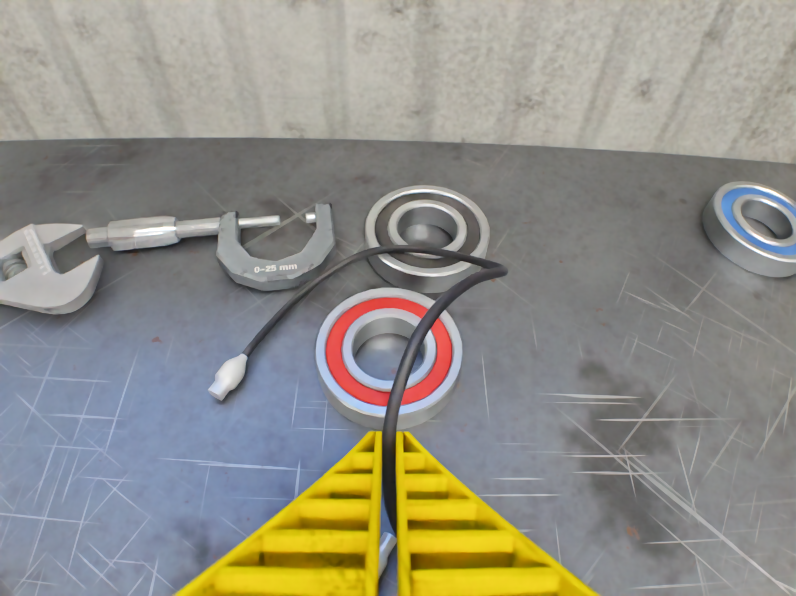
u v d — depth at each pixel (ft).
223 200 1.061
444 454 0.752
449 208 0.980
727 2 0.935
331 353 0.791
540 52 1.047
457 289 0.542
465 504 0.379
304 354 0.847
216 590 0.297
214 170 1.117
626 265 0.981
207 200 1.060
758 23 0.963
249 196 1.069
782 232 1.022
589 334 0.884
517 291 0.936
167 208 1.044
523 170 1.141
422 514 0.380
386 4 0.974
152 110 1.172
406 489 0.421
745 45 1.005
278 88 1.128
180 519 0.684
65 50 1.039
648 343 0.875
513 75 1.093
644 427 0.782
